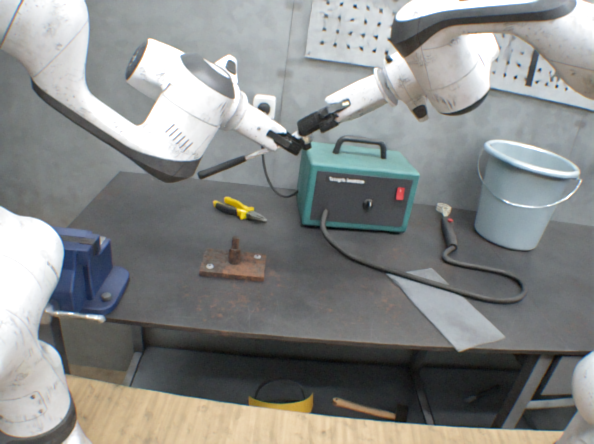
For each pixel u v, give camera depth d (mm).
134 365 1596
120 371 1793
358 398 1614
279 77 1298
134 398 768
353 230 1248
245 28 1230
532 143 1417
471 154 1428
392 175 1169
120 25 1205
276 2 1202
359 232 1242
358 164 1168
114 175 1412
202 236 1102
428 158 1430
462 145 1413
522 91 1321
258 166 1421
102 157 1382
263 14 1215
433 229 1329
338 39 1240
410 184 1184
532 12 456
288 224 1226
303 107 1342
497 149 1345
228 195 1345
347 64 1288
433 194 1488
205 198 1303
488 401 1666
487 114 1369
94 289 794
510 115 1372
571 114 1374
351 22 1219
